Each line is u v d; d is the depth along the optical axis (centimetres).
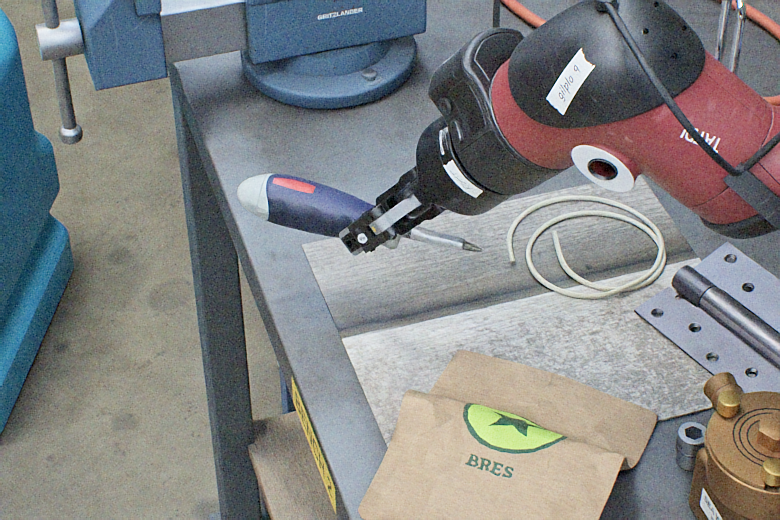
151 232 278.3
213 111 151.9
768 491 103.4
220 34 149.5
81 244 276.1
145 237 277.3
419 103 152.6
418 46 159.8
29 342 251.1
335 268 134.6
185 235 277.6
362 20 150.9
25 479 236.5
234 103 152.8
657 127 100.0
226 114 151.5
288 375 128.2
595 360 126.2
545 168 107.6
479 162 109.4
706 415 122.0
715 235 137.7
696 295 129.3
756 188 101.3
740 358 125.3
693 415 122.0
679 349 127.0
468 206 114.2
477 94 107.7
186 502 232.9
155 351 256.3
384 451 119.6
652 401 122.8
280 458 212.4
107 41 144.0
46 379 251.9
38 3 333.7
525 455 113.0
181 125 179.3
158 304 264.6
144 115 304.0
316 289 133.1
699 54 100.3
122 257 273.5
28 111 241.9
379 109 151.9
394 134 148.9
